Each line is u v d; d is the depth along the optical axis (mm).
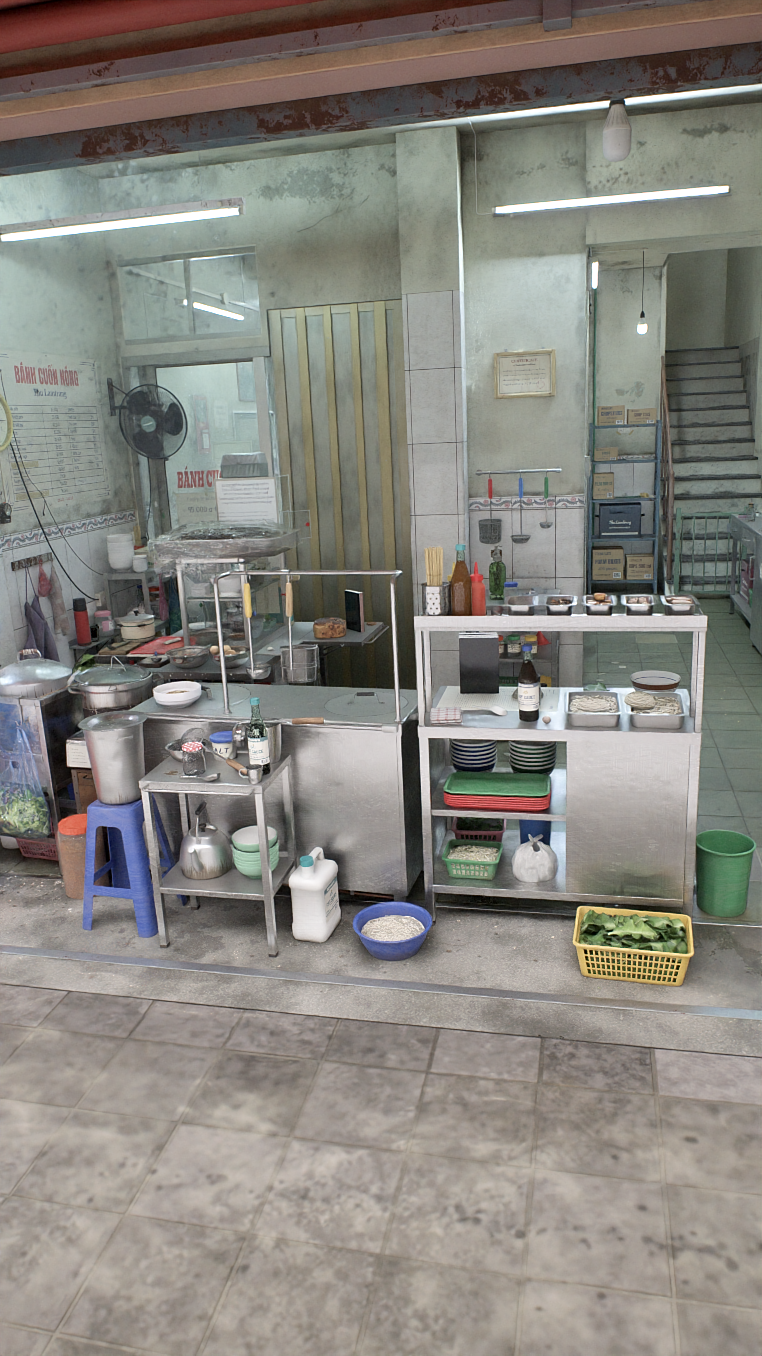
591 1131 2292
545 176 4912
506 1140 2277
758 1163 2161
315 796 3290
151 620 4940
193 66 2123
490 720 3109
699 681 2850
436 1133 2309
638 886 3069
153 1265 1972
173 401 5453
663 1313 1808
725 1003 2760
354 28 2027
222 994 2935
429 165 4867
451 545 5379
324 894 3172
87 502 5373
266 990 2945
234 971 3051
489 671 3390
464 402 5227
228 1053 2653
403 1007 2824
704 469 9857
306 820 3327
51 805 3708
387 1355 1753
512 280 5085
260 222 5296
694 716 3034
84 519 5349
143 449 5566
